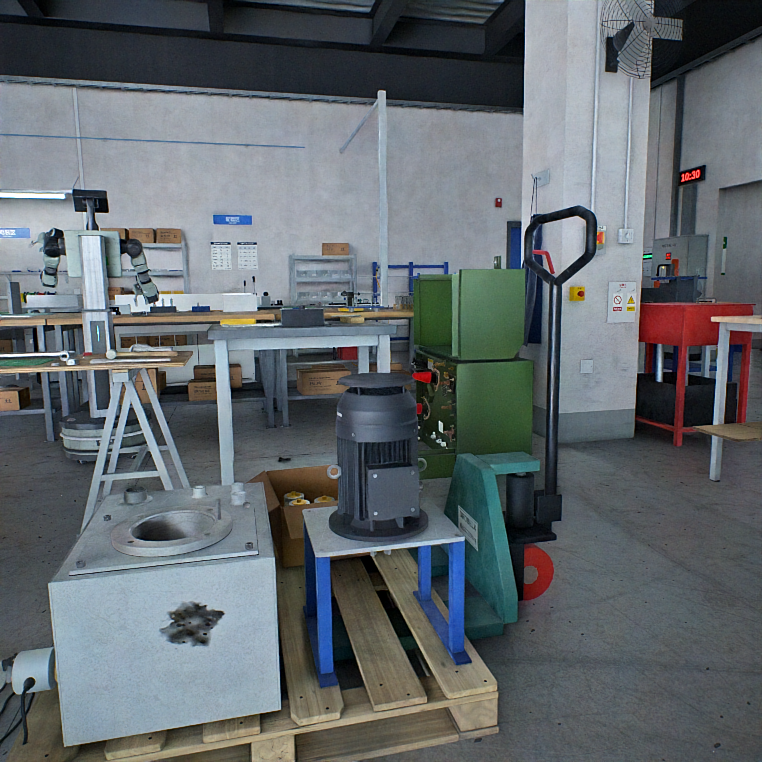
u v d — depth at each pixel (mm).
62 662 1163
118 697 1197
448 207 10209
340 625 1709
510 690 1520
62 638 1157
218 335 2486
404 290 10220
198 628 1217
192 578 1201
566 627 1802
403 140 9880
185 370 6274
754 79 7405
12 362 2568
